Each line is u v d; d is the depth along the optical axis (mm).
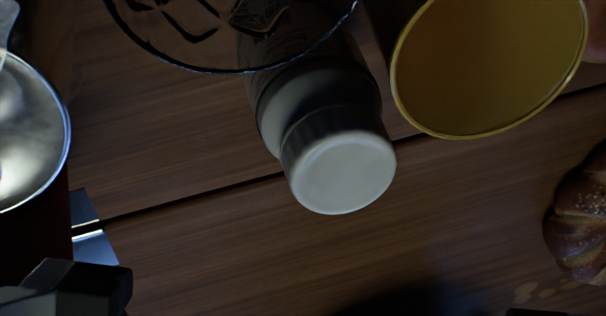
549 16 338
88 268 145
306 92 339
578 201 497
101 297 134
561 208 509
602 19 372
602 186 492
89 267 145
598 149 499
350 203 345
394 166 337
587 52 384
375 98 352
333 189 337
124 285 145
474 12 378
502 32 363
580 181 498
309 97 339
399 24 305
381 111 359
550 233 517
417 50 372
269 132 351
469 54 368
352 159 329
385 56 319
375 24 332
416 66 362
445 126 339
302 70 344
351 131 321
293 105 340
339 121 324
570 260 527
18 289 132
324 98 338
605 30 376
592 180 494
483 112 347
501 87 352
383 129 335
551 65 338
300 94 340
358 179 337
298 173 327
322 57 347
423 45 375
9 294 129
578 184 498
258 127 373
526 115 340
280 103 343
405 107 325
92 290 136
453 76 362
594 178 494
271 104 346
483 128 342
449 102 351
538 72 343
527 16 352
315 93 339
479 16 376
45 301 132
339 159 328
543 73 341
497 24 366
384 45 319
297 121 333
